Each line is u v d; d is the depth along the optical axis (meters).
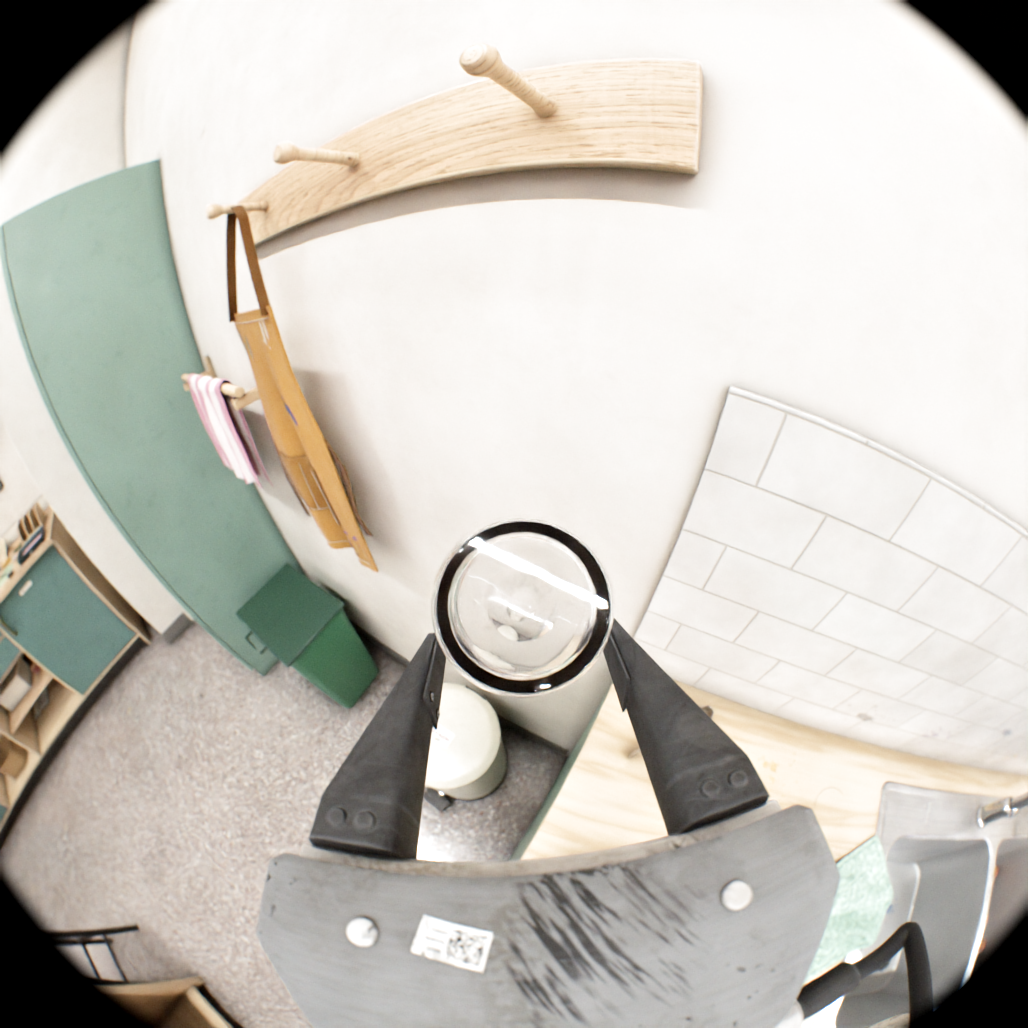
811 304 0.181
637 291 0.244
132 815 0.631
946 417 0.154
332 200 0.275
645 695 0.090
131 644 1.194
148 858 0.521
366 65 0.160
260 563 1.212
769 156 0.129
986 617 0.180
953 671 0.230
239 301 0.502
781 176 0.135
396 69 0.162
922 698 0.276
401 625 1.079
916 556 0.217
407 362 0.405
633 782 0.409
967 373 0.126
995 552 0.155
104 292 0.400
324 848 0.052
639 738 0.088
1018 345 0.081
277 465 0.849
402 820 0.061
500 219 0.250
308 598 1.081
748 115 0.115
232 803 0.870
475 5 0.099
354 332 0.415
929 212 0.084
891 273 0.131
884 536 0.231
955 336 0.120
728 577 0.355
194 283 0.554
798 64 0.066
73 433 0.455
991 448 0.134
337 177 0.253
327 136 0.233
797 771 0.379
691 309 0.232
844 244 0.141
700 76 0.102
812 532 0.274
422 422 0.458
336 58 0.153
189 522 0.892
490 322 0.323
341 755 1.125
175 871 0.543
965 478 0.162
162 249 0.493
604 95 0.136
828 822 0.303
